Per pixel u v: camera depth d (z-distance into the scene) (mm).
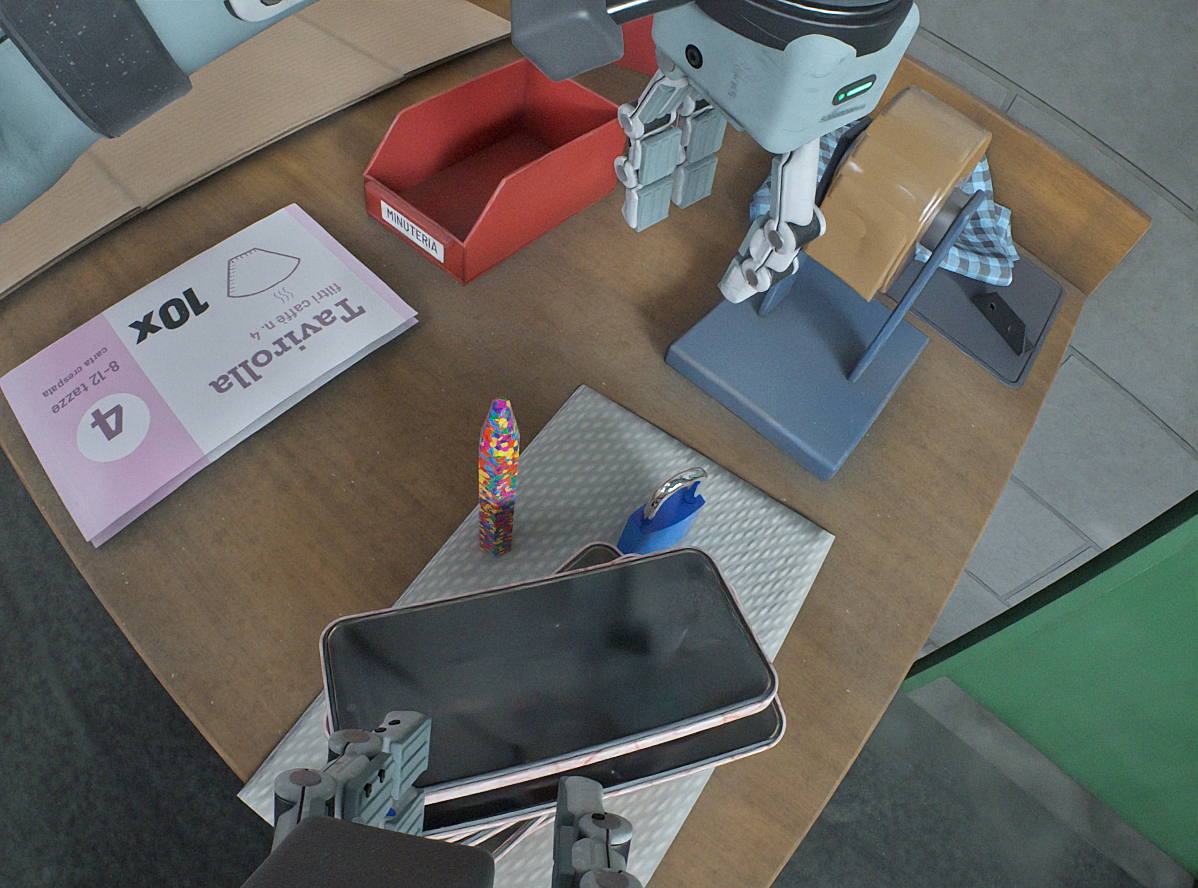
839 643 386
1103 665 1011
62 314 414
